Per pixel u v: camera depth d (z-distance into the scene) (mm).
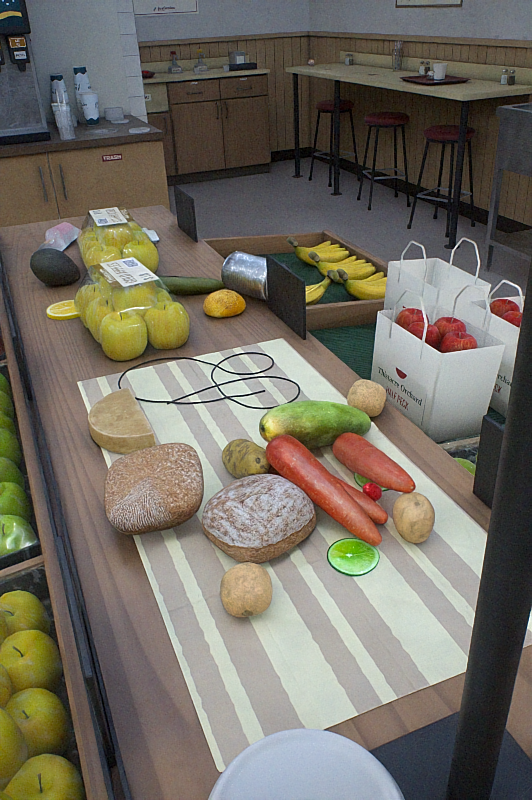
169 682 565
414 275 1522
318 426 801
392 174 5748
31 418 913
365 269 1843
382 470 711
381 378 1224
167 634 608
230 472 789
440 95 4076
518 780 475
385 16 5342
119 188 3516
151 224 1746
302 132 6942
